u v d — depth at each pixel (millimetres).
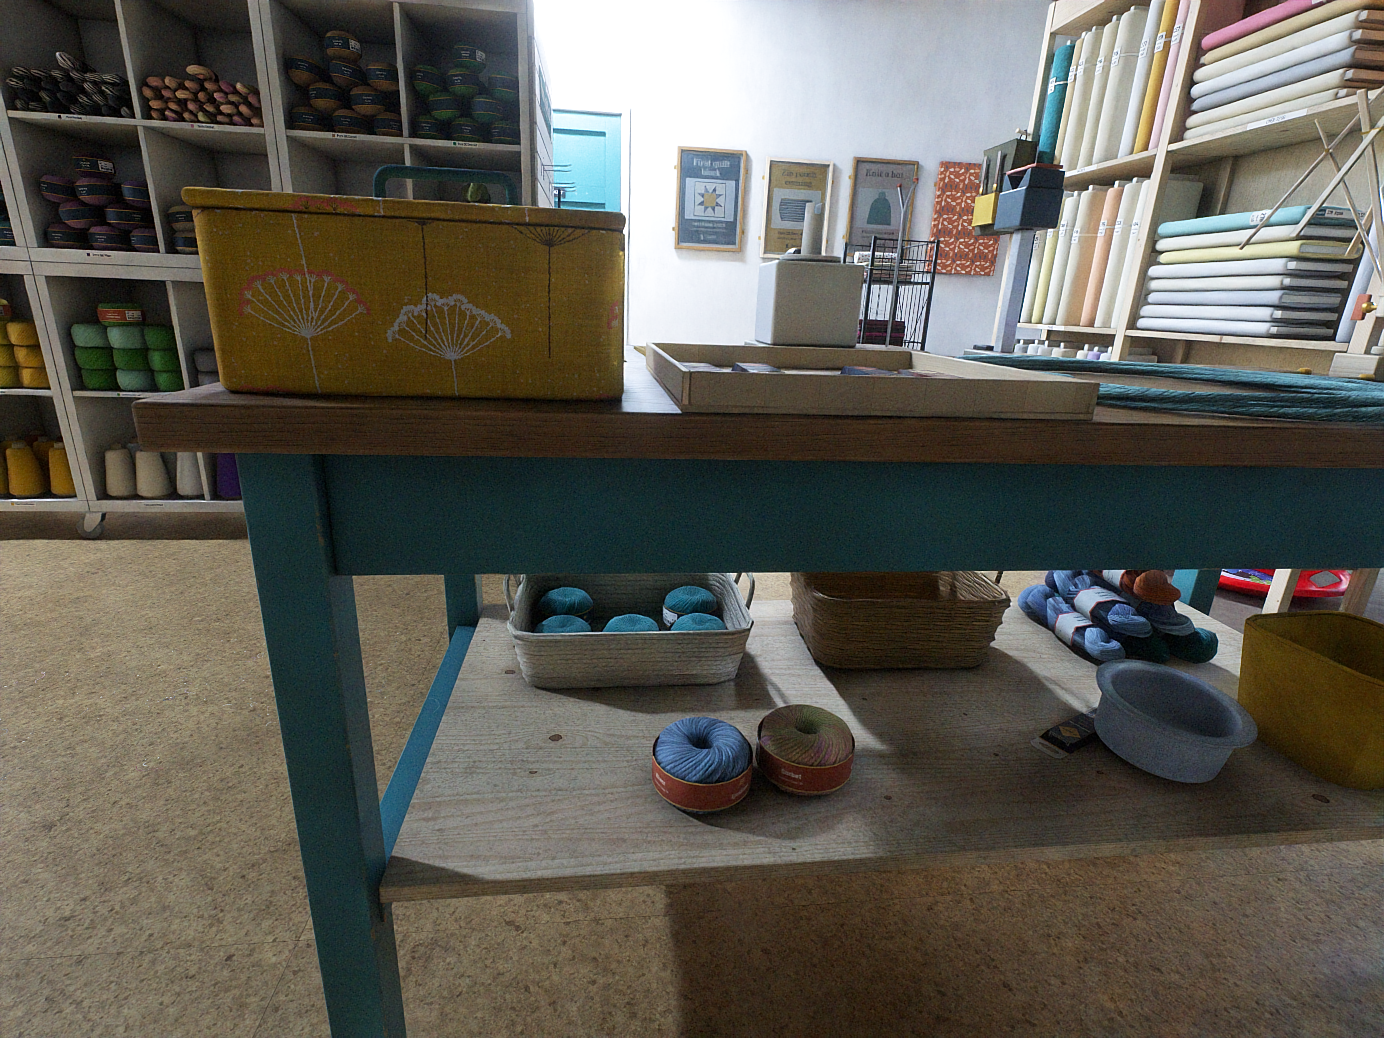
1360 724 829
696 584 1238
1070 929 992
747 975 904
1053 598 1269
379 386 516
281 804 1166
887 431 527
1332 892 1077
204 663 1584
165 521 2498
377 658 1637
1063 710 1009
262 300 488
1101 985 911
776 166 5010
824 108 4940
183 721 1374
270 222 474
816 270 1066
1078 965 938
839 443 525
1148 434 553
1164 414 608
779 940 956
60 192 1995
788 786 795
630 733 913
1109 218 2755
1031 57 4996
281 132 1997
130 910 959
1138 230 2609
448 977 885
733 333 5357
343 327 500
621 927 965
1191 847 775
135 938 919
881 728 947
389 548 567
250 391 508
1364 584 2048
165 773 1227
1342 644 995
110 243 2049
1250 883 1088
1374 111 1898
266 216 473
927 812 792
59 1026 807
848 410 525
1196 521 651
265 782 1216
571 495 571
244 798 1176
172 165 2091
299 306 492
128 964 884
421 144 2050
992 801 815
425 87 2024
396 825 767
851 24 4795
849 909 1010
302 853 629
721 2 4664
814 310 1084
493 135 2084
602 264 508
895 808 797
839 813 785
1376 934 1005
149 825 1109
